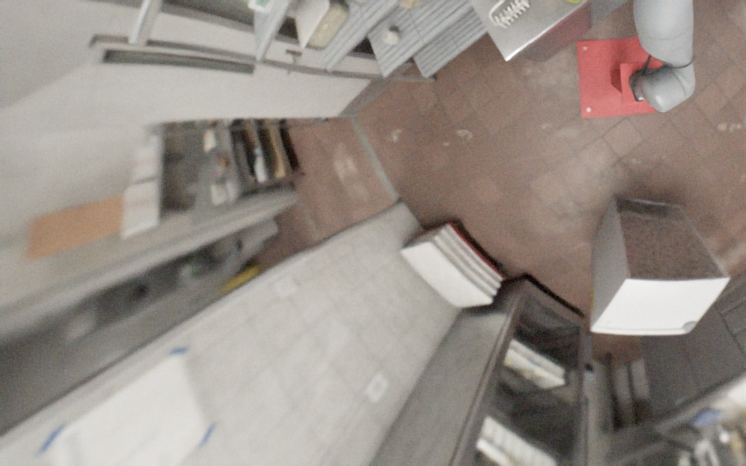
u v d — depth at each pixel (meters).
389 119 1.502
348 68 1.059
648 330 0.428
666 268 0.637
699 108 1.535
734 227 1.233
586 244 1.259
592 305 0.622
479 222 1.295
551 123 1.528
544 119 1.536
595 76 1.598
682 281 0.538
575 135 1.504
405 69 1.582
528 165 1.444
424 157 1.432
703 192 1.354
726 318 0.625
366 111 1.508
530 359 0.390
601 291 0.653
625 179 1.411
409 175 1.376
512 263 1.184
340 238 0.531
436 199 1.332
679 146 1.465
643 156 1.454
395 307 0.407
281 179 0.824
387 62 1.091
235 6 0.344
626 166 1.438
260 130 1.050
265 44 0.342
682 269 0.624
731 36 1.666
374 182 1.320
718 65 1.612
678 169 1.417
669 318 0.453
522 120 1.533
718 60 1.622
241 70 0.361
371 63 1.212
